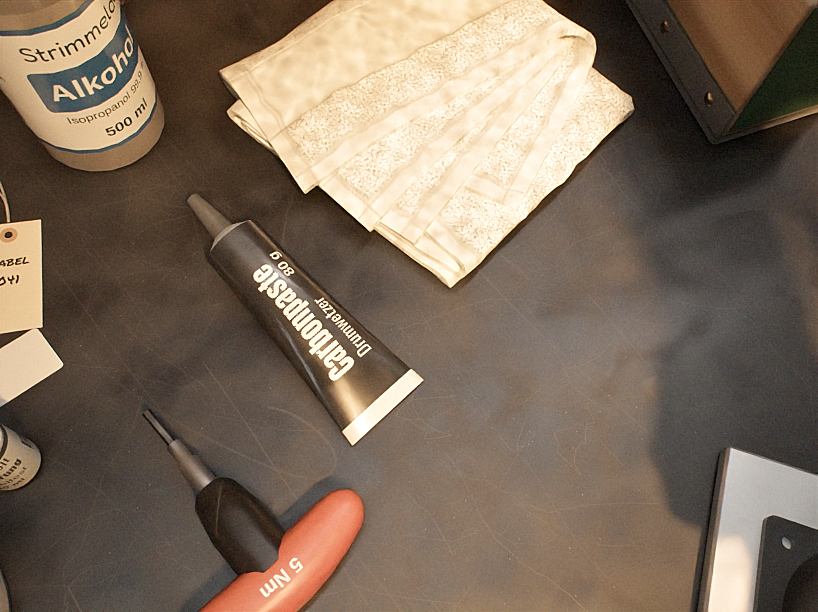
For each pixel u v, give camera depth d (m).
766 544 0.358
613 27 0.497
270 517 0.351
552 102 0.449
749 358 0.410
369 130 0.424
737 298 0.423
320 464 0.380
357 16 0.448
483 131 0.435
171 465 0.378
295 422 0.388
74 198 0.435
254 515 0.346
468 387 0.398
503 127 0.437
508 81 0.445
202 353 0.401
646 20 0.487
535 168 0.429
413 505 0.374
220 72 0.449
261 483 0.376
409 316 0.413
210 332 0.406
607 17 0.500
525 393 0.398
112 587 0.356
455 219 0.420
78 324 0.406
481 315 0.415
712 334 0.414
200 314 0.410
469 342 0.408
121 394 0.391
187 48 0.480
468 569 0.363
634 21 0.499
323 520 0.345
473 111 0.436
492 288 0.421
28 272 0.416
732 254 0.434
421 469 0.381
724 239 0.438
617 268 0.429
